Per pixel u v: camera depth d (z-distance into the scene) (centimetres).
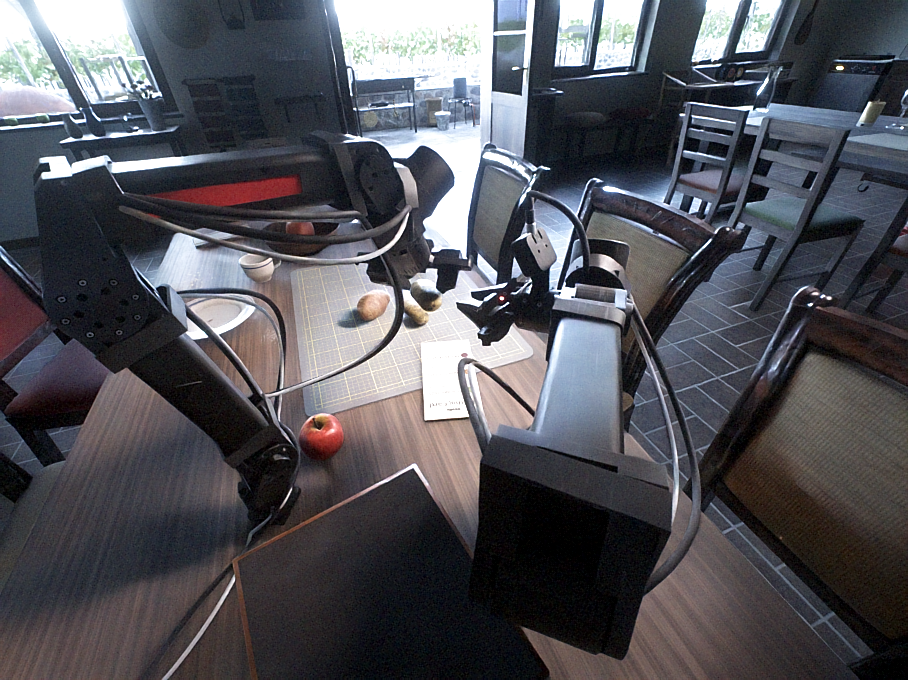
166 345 34.2
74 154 288.3
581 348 29.8
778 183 193.5
